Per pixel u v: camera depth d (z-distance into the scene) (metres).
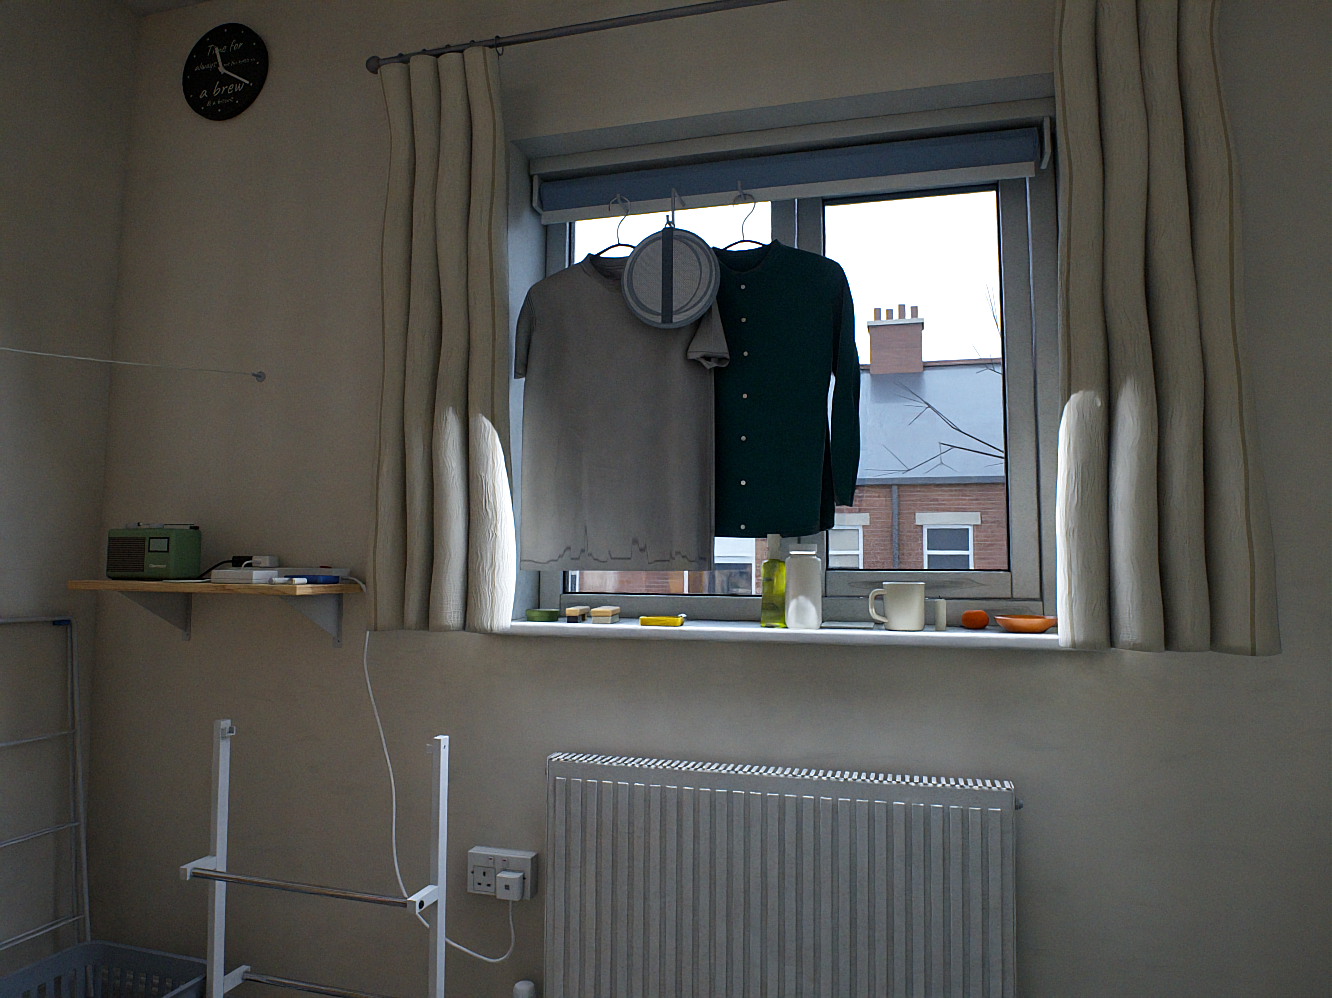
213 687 2.097
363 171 2.107
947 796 1.572
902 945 1.566
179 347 2.212
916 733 1.663
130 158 2.315
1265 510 1.427
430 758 1.927
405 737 1.948
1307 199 1.558
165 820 2.103
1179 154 1.477
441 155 1.856
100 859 2.147
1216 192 1.460
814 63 1.829
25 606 2.029
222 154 2.230
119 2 2.286
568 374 1.939
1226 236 1.449
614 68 1.951
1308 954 1.458
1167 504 1.454
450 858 1.895
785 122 1.915
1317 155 1.559
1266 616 1.409
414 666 1.957
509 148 2.005
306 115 2.168
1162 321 1.478
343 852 1.966
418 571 1.806
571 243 2.198
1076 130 1.524
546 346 1.974
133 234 2.288
